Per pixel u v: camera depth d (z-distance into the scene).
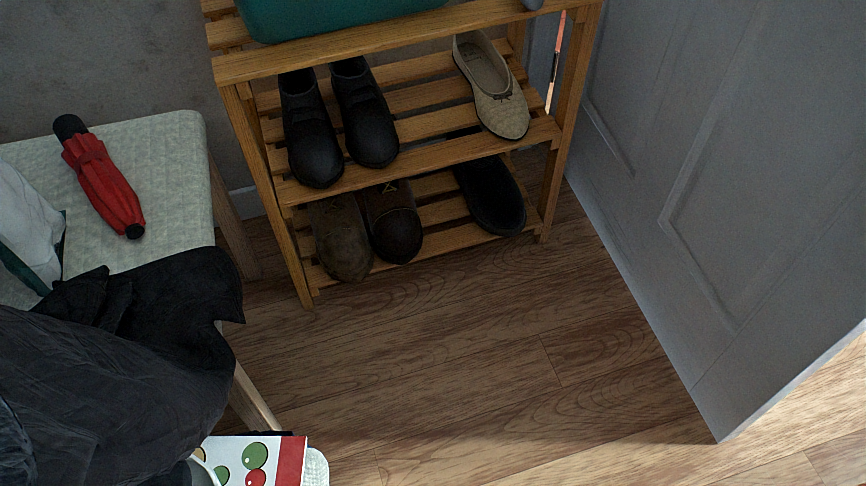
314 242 1.300
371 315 1.303
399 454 1.143
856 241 0.715
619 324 1.277
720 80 0.867
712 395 1.104
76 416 0.361
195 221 0.882
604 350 1.246
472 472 1.122
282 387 1.220
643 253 1.212
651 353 1.240
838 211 0.734
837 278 0.757
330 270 1.221
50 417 0.346
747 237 0.902
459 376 1.223
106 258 0.845
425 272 1.358
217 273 0.816
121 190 0.858
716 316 1.028
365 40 0.836
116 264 0.839
